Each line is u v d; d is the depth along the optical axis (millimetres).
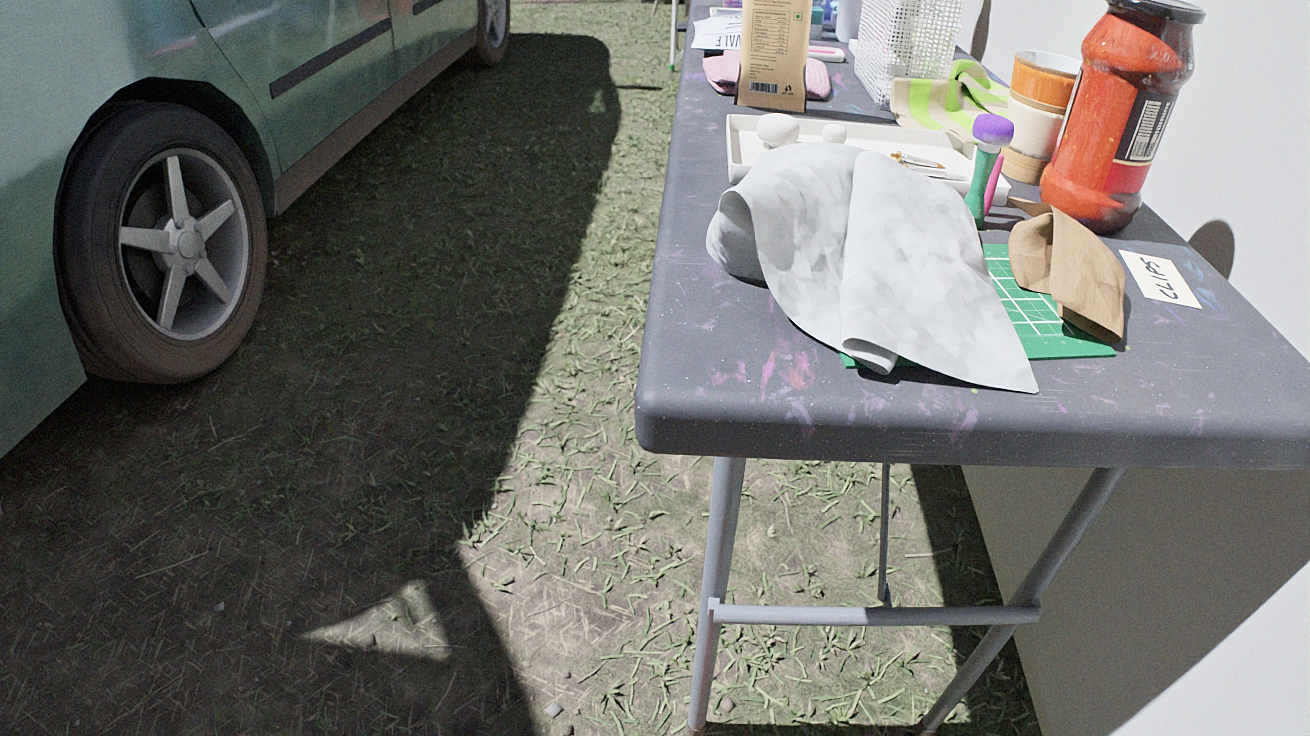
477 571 1102
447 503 1210
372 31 2028
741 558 1135
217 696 894
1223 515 501
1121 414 333
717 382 347
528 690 943
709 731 900
